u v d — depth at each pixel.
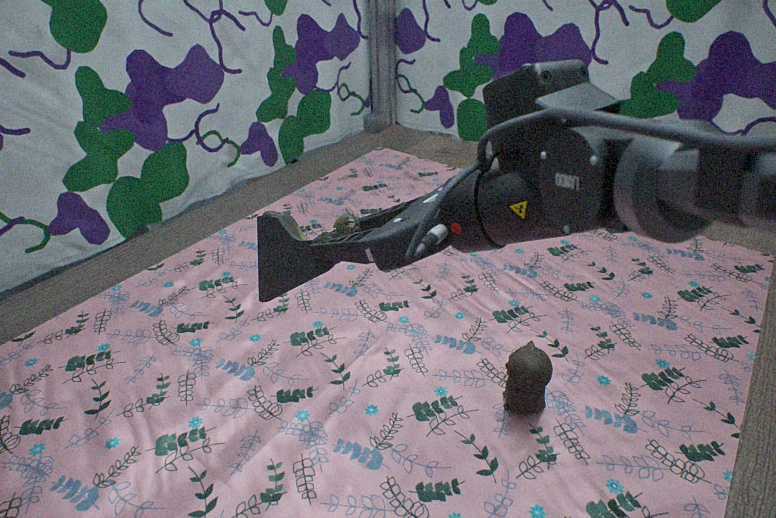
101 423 0.509
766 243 0.764
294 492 0.445
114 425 0.507
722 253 0.742
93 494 0.447
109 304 0.666
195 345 0.600
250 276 0.713
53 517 0.430
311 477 0.457
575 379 0.548
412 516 0.426
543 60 0.948
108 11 0.674
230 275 0.716
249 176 0.980
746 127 0.797
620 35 0.849
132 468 0.467
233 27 0.837
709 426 0.495
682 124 0.217
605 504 0.432
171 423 0.508
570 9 0.880
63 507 0.437
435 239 0.352
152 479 0.458
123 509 0.435
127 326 0.630
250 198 0.911
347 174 0.987
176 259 0.751
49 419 0.514
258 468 0.465
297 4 0.933
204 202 1.156
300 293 0.679
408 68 1.124
